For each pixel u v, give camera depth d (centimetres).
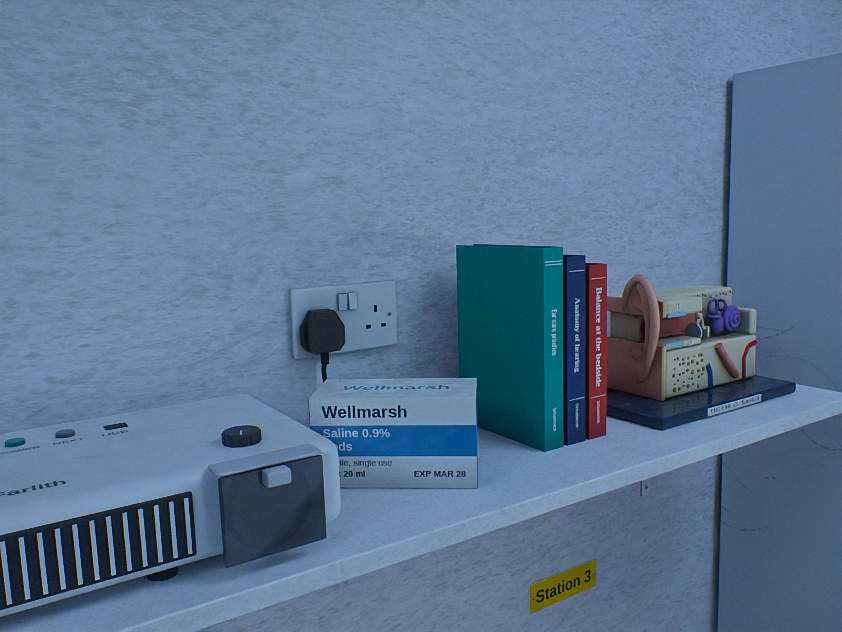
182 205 78.3
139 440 63.3
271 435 63.5
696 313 105.9
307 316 85.9
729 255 129.8
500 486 73.3
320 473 60.9
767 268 124.0
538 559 113.5
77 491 51.8
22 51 68.8
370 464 73.4
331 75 86.3
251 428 62.4
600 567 121.8
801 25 138.2
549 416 82.9
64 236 72.3
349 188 89.1
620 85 113.1
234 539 57.2
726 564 136.9
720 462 137.8
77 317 73.7
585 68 108.7
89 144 72.7
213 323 81.5
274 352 85.8
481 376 91.8
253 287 83.6
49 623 50.8
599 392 87.1
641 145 117.1
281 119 83.5
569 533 116.8
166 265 78.0
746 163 125.3
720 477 138.3
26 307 71.1
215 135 79.5
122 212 75.1
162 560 53.9
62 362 73.4
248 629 87.6
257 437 61.4
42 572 49.5
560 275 81.7
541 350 81.8
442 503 69.5
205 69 78.2
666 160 120.8
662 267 122.9
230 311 82.4
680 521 132.8
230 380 83.2
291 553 60.2
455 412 71.9
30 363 71.8
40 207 70.9
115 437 64.4
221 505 56.4
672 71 119.4
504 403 88.4
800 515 123.6
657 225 121.2
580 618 120.3
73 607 52.8
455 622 105.5
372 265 92.0
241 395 78.1
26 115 69.5
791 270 120.5
